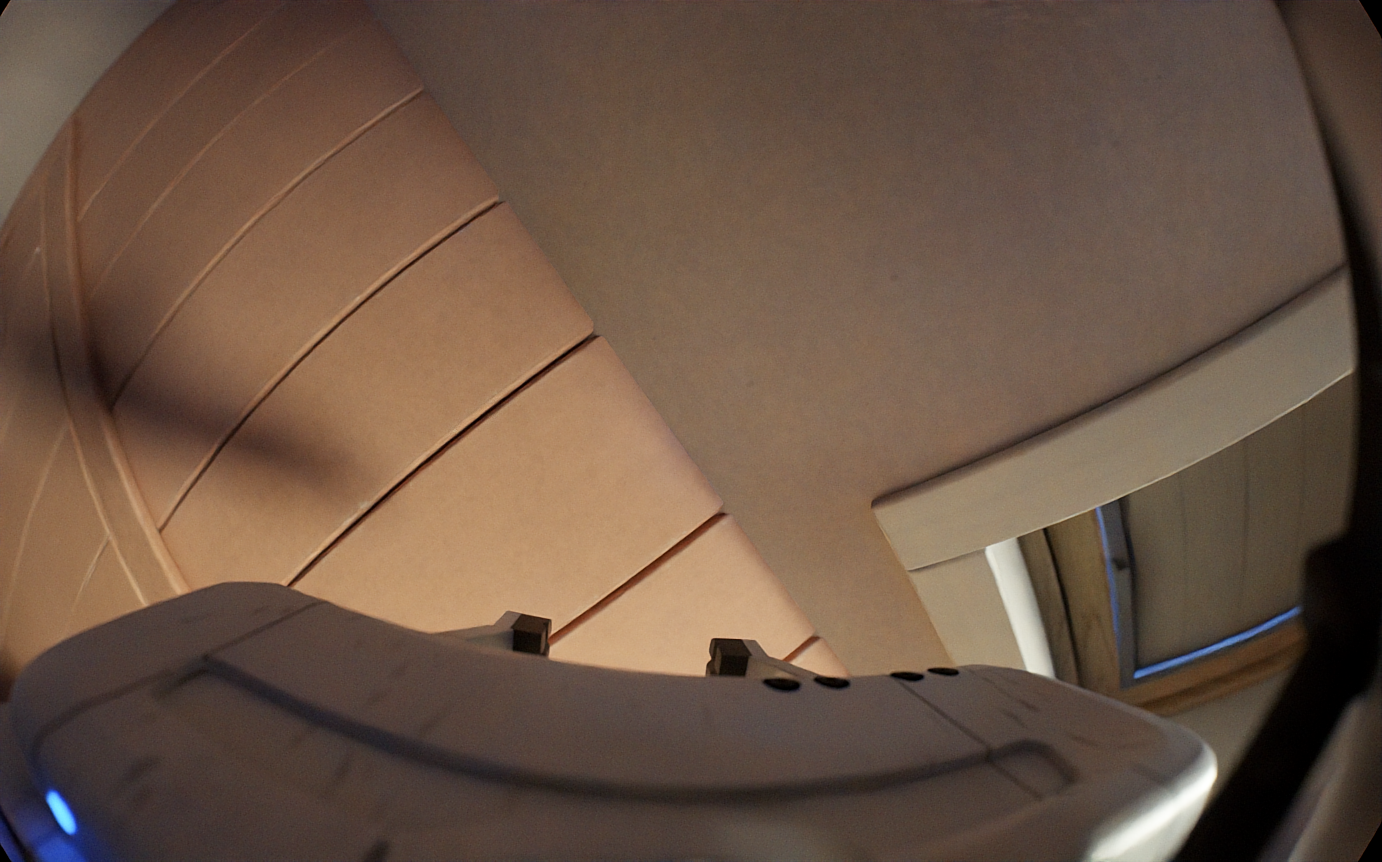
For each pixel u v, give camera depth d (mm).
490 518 237
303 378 210
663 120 173
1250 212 66
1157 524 296
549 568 244
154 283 172
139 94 137
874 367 185
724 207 182
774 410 219
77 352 137
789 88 143
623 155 190
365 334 218
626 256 216
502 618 113
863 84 130
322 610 67
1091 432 138
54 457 129
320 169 204
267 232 198
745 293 197
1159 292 106
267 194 195
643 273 217
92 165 128
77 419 140
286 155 196
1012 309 144
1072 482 150
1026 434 162
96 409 148
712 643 127
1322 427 140
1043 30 85
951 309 157
